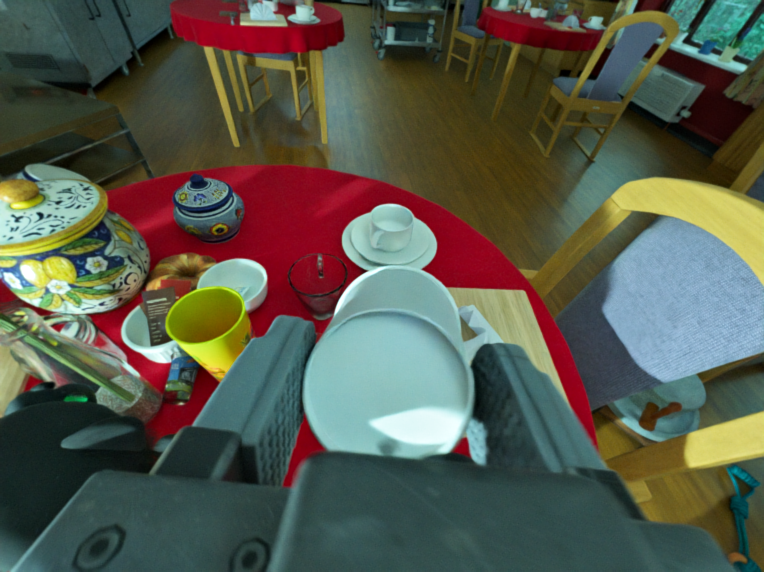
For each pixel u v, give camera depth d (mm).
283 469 86
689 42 3278
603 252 1880
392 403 98
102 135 2273
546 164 2571
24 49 2254
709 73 2929
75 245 392
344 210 700
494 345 99
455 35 3740
